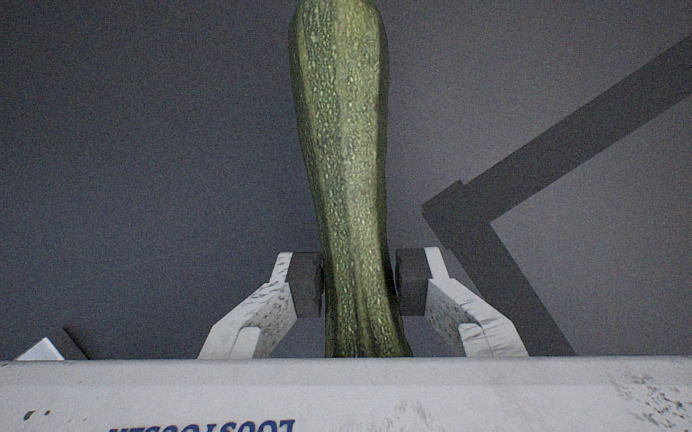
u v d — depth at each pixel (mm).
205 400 56
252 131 191
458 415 51
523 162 180
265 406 55
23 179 208
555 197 182
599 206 180
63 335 217
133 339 218
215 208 200
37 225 212
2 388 61
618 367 56
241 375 60
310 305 100
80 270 214
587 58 171
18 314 223
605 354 192
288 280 94
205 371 62
